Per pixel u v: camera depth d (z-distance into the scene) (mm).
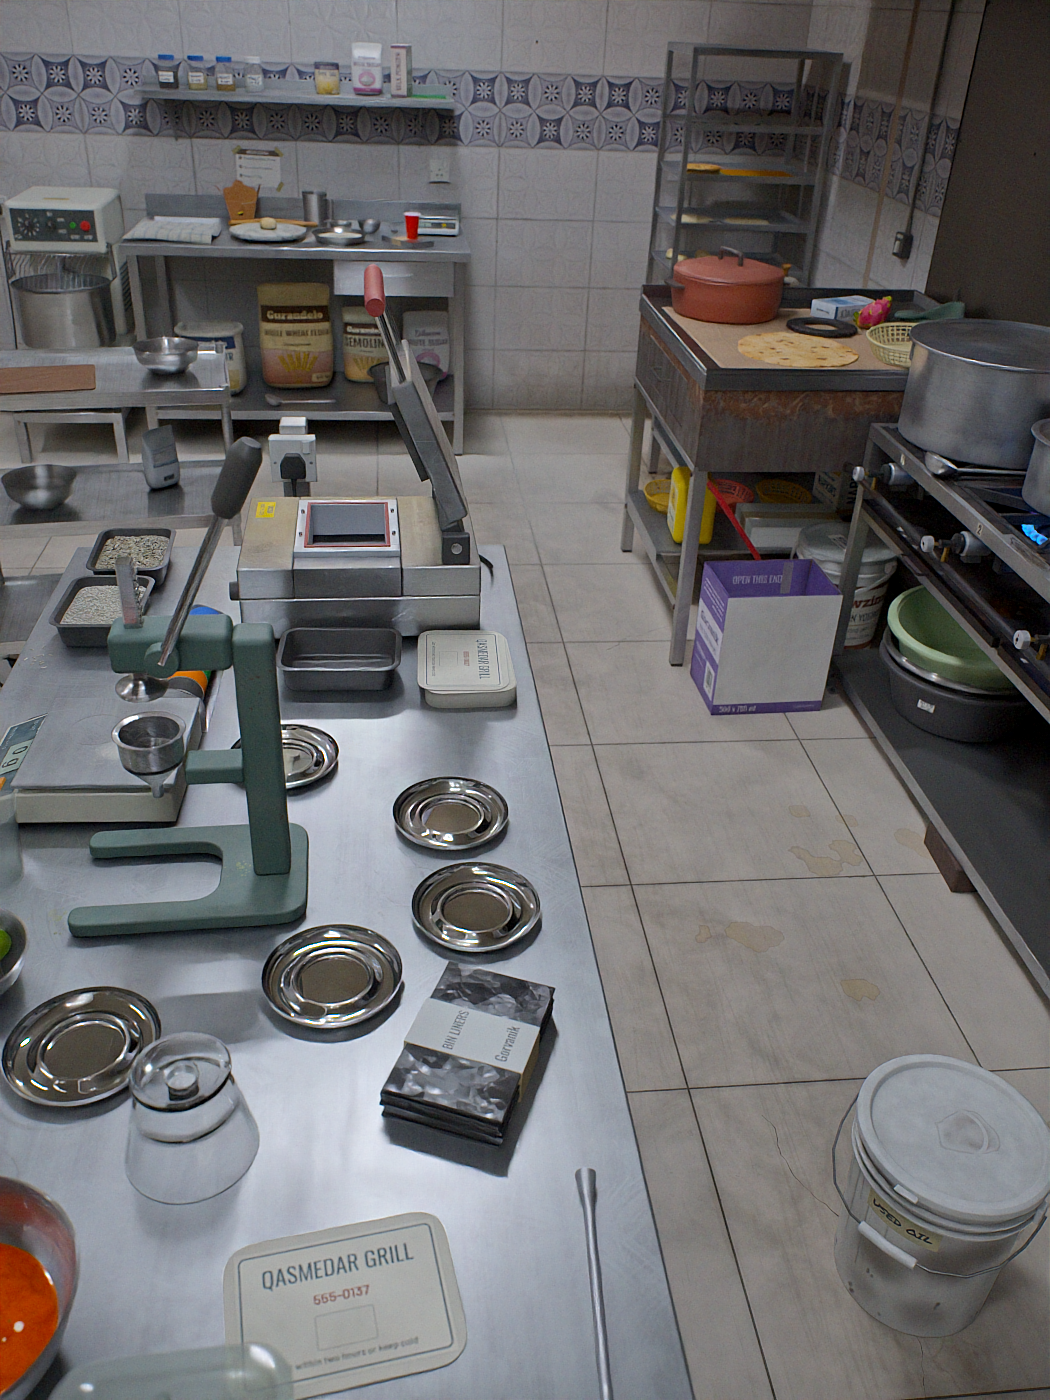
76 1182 1028
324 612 1847
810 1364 1798
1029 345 2944
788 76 5197
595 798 3046
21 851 1410
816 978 2513
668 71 5011
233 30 4885
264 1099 1112
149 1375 888
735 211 5318
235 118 5055
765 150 5347
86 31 4833
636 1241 1000
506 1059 1113
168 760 1248
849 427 3306
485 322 5616
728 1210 2022
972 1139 1758
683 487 3783
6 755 1521
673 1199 2036
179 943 1287
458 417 5148
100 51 4875
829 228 4921
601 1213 1022
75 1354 900
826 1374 1786
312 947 1288
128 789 1440
